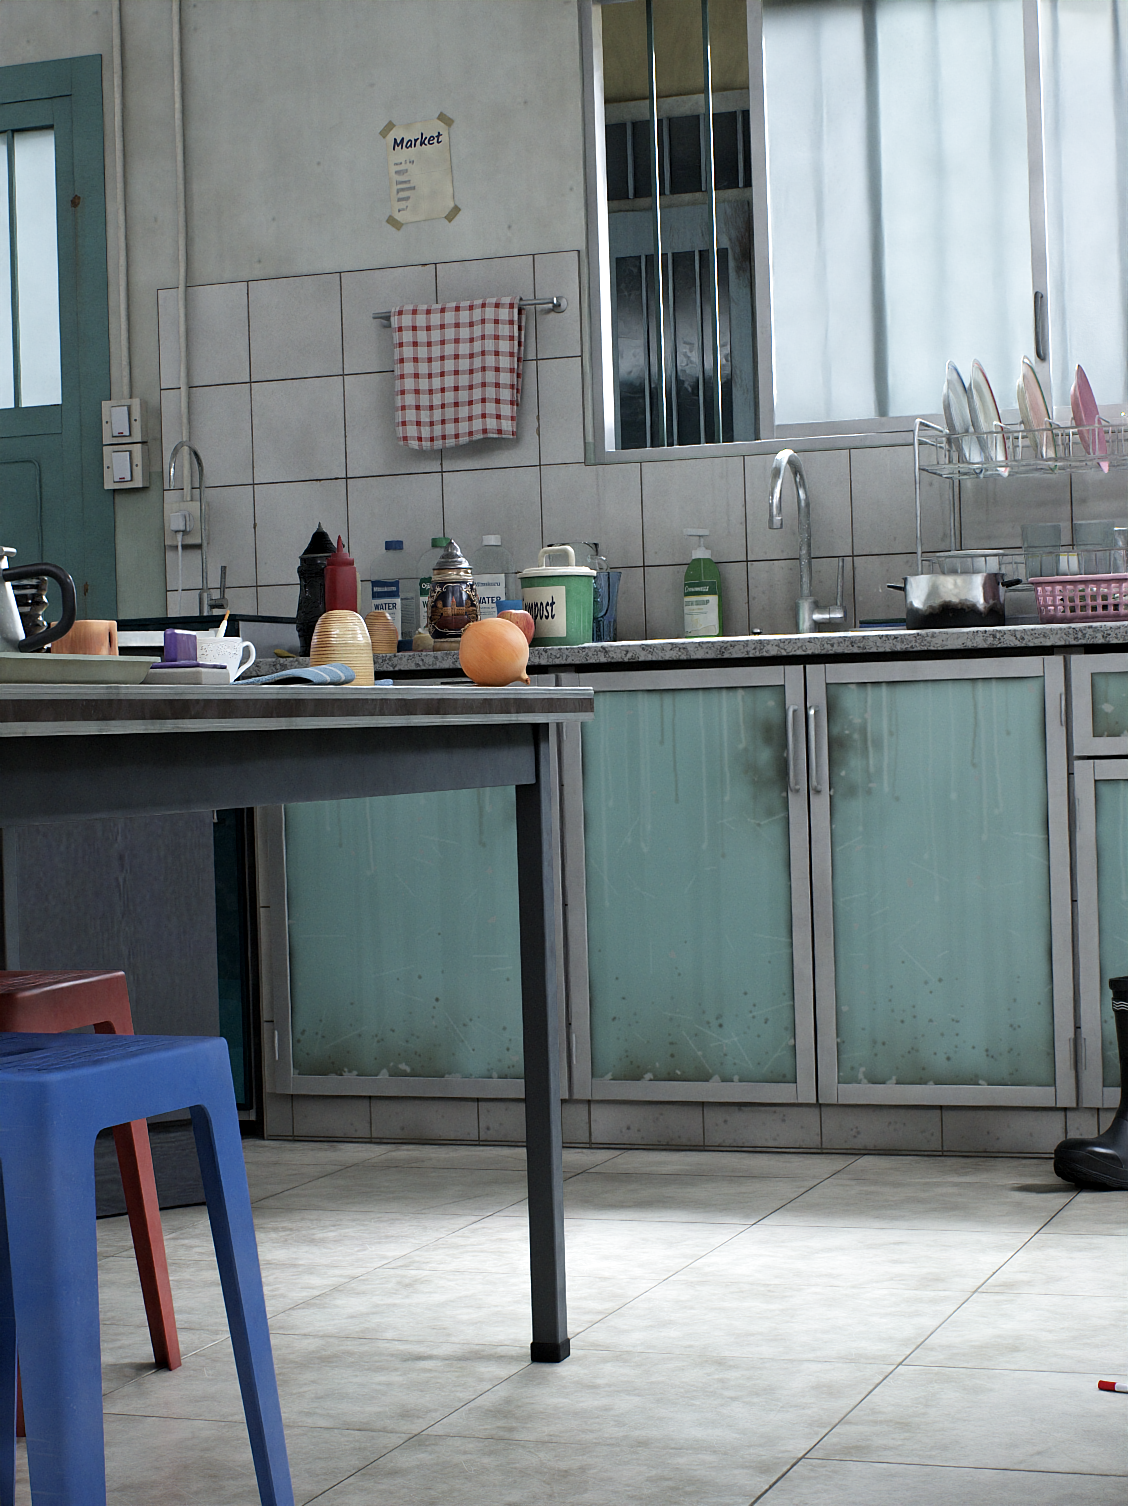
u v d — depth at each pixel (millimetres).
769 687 4579
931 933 4494
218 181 5549
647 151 8082
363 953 4835
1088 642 4380
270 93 5507
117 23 5604
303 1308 3468
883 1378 3010
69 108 5663
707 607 5109
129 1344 3287
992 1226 3881
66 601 2262
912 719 4499
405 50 5407
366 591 5445
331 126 5463
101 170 5634
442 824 4781
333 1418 2904
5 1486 2564
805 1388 2973
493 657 2967
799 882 4563
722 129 8004
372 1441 2805
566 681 4695
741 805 4599
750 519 5178
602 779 4681
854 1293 3458
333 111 5461
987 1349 3127
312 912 4867
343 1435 2832
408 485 5410
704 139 8006
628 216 8090
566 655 4677
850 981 4541
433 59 5387
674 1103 4664
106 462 5607
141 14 5601
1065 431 5005
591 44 5298
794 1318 3324
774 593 5165
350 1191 4348
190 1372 3134
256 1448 2449
